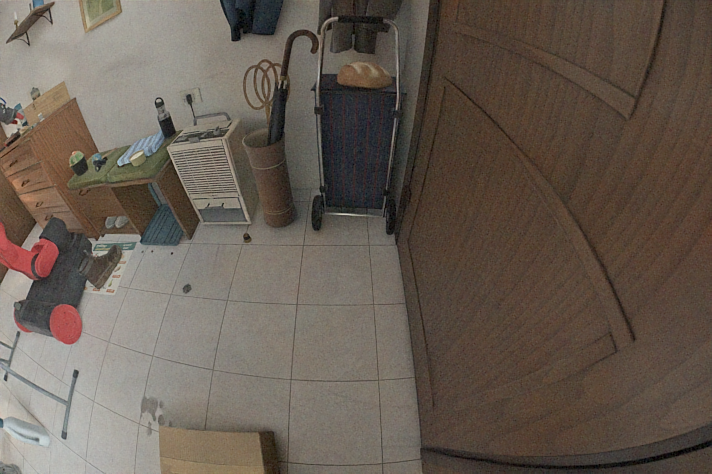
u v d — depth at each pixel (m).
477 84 0.395
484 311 0.402
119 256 1.072
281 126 0.955
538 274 0.270
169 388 0.702
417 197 0.831
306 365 0.829
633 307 0.123
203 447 0.472
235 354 0.835
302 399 0.744
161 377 0.724
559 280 0.230
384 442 0.644
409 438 0.650
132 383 0.676
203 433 0.502
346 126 0.910
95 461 0.382
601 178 0.167
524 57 0.245
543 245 0.263
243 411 0.693
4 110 0.331
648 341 0.098
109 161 0.952
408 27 0.828
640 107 0.105
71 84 0.753
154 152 0.961
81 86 0.789
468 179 0.476
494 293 0.375
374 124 0.897
